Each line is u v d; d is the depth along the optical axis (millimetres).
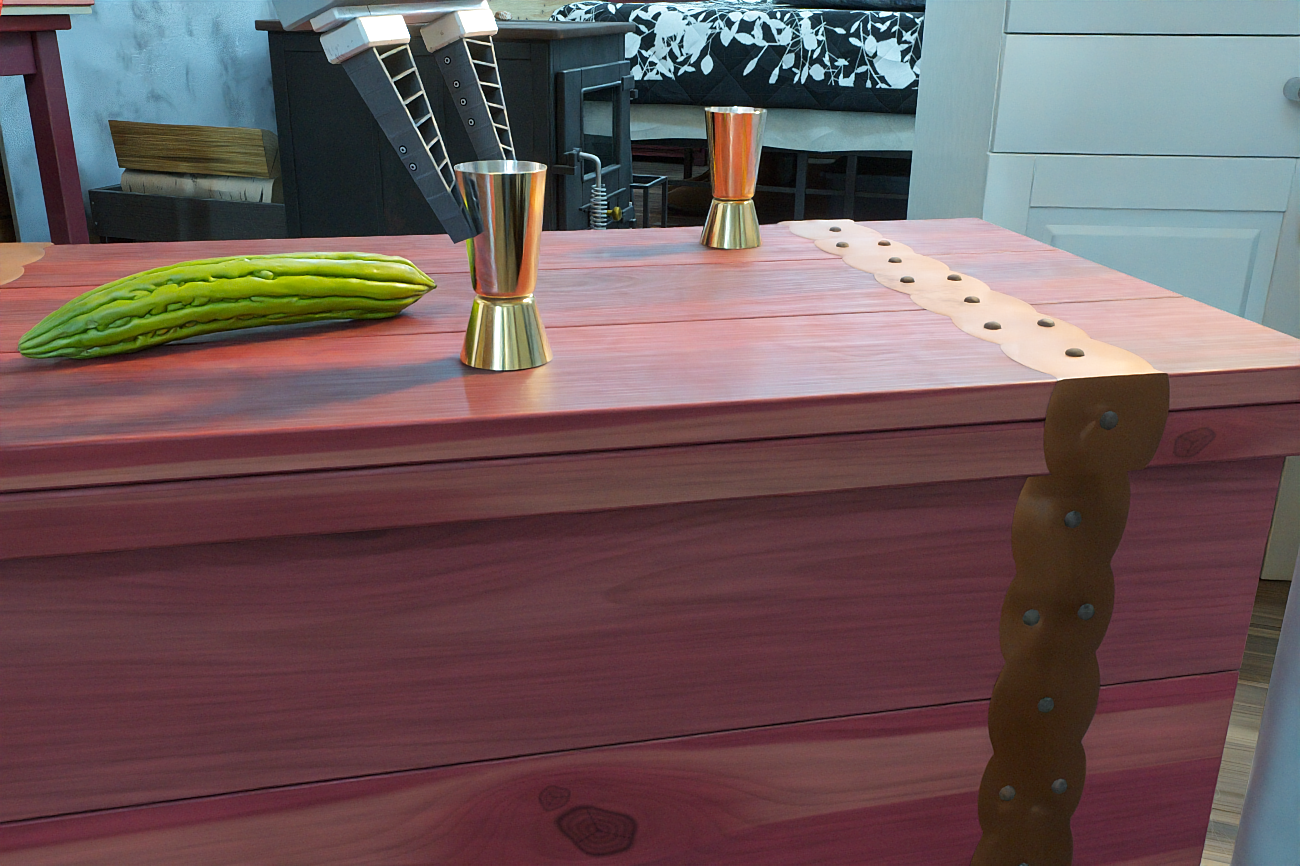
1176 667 634
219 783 533
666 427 505
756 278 721
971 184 1458
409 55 505
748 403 509
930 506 566
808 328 617
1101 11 1291
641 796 586
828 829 619
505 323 540
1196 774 663
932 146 1763
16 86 2100
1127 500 589
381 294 607
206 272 563
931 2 1830
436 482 490
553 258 766
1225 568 618
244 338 586
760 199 4134
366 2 485
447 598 526
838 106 2876
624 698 565
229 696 519
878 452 531
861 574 570
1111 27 1296
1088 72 1313
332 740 538
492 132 552
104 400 498
